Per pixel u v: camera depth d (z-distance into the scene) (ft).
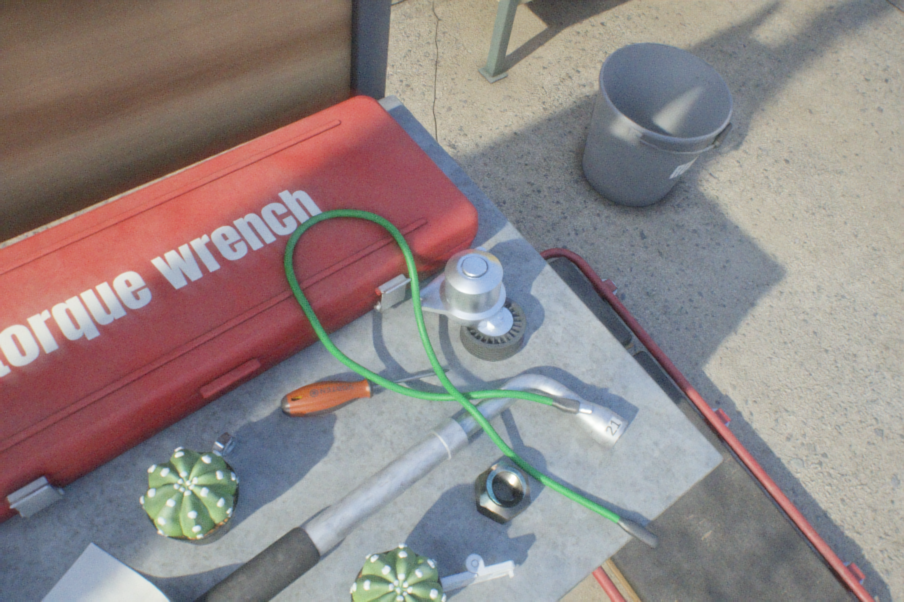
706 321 5.627
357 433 2.064
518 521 1.994
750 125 6.841
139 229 2.079
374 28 2.465
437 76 6.635
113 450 1.881
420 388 2.160
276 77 2.403
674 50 5.826
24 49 1.817
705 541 4.388
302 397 2.009
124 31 1.947
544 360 2.263
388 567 1.619
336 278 2.079
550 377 2.235
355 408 2.102
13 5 1.723
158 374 1.864
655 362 5.379
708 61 7.244
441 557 1.919
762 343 5.589
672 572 4.267
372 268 2.112
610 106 5.388
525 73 6.808
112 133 2.167
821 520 4.909
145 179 2.382
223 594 1.709
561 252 5.428
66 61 1.909
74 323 1.906
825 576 4.372
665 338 5.498
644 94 6.169
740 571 4.322
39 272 1.968
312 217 2.148
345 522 1.847
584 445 2.134
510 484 2.018
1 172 2.035
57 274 1.972
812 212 6.367
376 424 2.085
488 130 6.370
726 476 4.623
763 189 6.434
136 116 2.175
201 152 2.446
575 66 6.949
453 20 7.063
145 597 1.762
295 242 2.104
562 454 2.111
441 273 2.379
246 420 2.042
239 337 1.946
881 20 7.989
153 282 1.997
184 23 2.041
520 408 2.168
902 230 6.396
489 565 1.924
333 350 2.026
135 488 1.909
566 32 7.190
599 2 7.504
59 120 2.026
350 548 1.901
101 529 1.847
